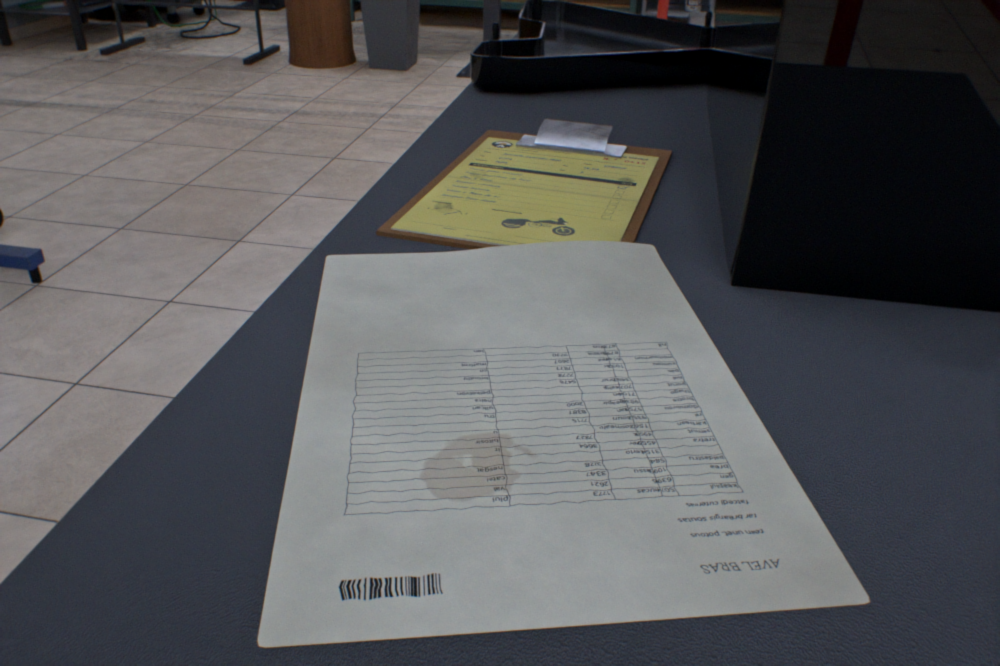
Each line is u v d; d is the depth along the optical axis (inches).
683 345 17.15
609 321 17.95
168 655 10.42
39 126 140.05
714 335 17.58
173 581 11.46
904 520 12.83
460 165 25.92
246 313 86.54
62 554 11.84
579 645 10.70
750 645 10.76
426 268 19.97
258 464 13.65
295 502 12.86
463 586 11.48
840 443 14.47
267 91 162.02
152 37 203.35
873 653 10.68
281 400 15.21
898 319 18.36
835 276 18.92
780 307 18.72
